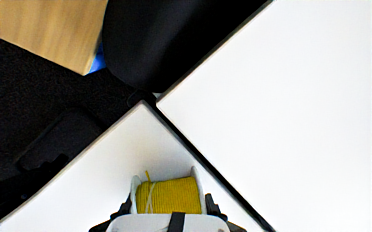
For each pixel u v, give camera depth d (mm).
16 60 834
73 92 912
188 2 184
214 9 279
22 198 399
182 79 229
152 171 287
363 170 318
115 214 195
